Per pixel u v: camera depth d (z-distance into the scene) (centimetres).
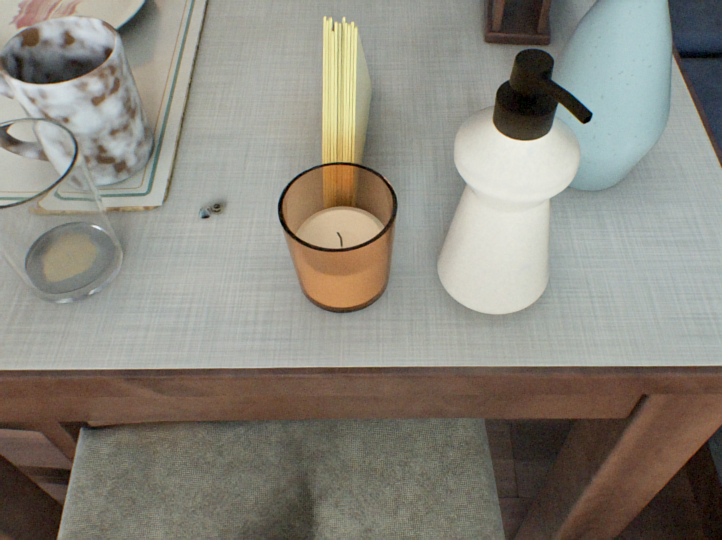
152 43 61.5
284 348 42.6
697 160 52.5
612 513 67.3
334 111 45.3
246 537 62.3
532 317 43.9
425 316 44.0
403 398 48.8
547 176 34.2
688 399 47.1
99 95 44.9
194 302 44.8
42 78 49.1
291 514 63.5
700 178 51.3
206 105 56.9
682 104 56.5
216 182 51.5
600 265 46.4
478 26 63.4
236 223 49.0
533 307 44.4
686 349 42.4
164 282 45.8
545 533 78.5
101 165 48.9
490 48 61.4
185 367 41.9
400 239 47.9
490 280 40.7
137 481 65.4
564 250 47.2
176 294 45.2
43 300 45.0
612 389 42.8
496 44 61.7
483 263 40.0
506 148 34.2
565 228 48.4
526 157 34.1
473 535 62.4
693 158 52.6
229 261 46.9
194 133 54.8
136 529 62.5
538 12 60.4
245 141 54.2
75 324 43.9
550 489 76.0
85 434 68.9
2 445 116.4
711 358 42.0
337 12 65.0
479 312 44.2
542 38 60.8
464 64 60.0
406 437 68.0
